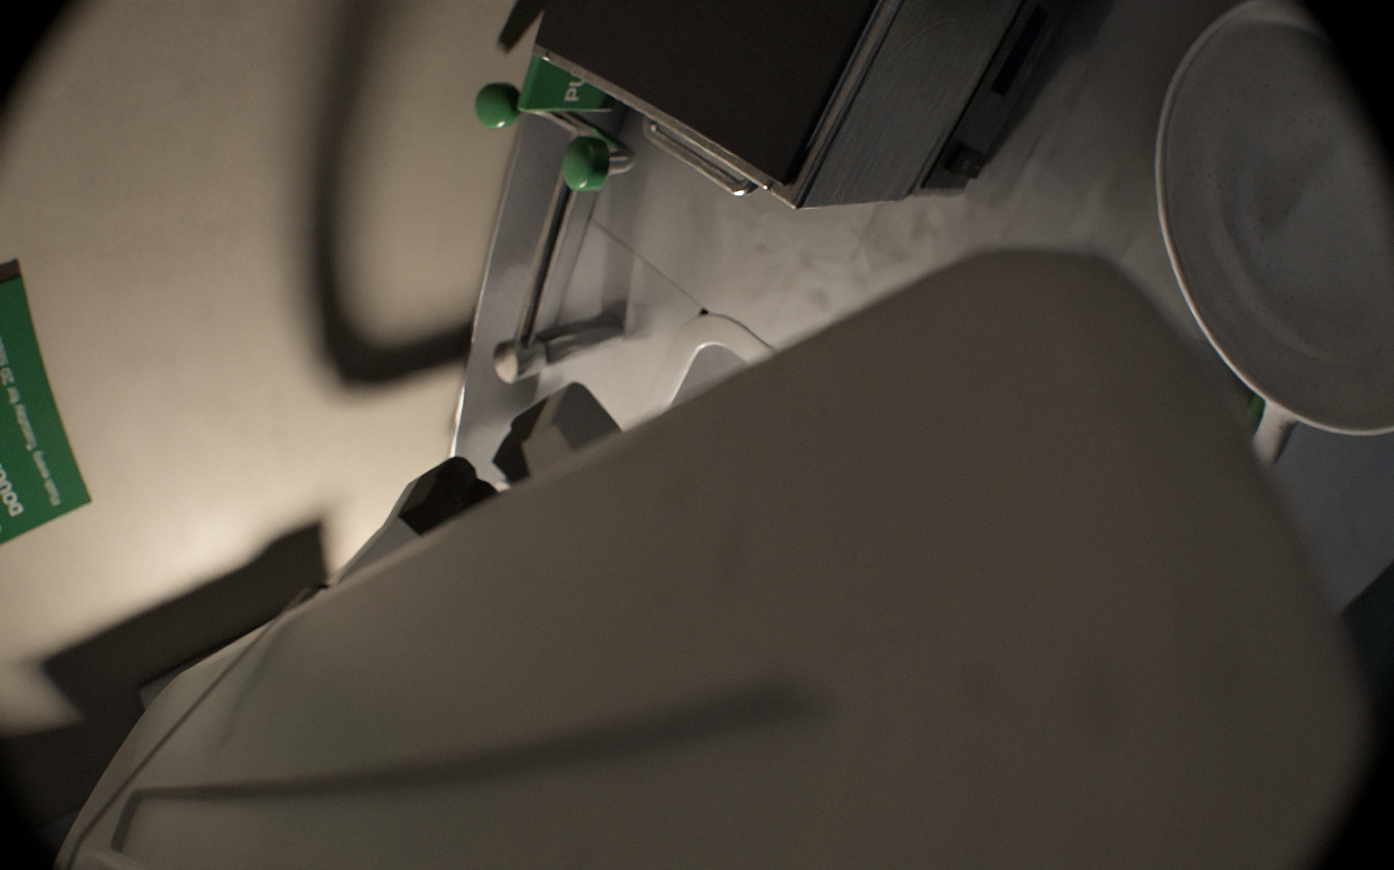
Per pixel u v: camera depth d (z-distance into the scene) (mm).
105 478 362
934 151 283
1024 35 252
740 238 487
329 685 66
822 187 233
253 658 91
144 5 195
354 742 54
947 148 287
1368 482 237
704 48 224
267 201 346
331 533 625
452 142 424
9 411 261
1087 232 325
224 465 457
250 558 549
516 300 589
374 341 505
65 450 315
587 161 352
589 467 66
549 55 281
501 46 390
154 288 317
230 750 71
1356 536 249
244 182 323
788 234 459
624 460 63
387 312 495
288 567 603
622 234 561
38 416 283
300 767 56
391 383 554
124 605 441
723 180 299
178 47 229
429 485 129
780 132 219
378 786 51
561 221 450
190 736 86
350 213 403
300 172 350
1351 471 245
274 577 595
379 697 57
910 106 233
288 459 513
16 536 304
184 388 382
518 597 56
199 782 70
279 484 523
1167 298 305
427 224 463
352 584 85
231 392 421
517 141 459
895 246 411
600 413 126
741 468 51
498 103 387
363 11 299
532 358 530
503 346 524
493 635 54
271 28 264
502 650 51
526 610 54
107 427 342
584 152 352
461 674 52
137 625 467
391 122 375
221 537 501
